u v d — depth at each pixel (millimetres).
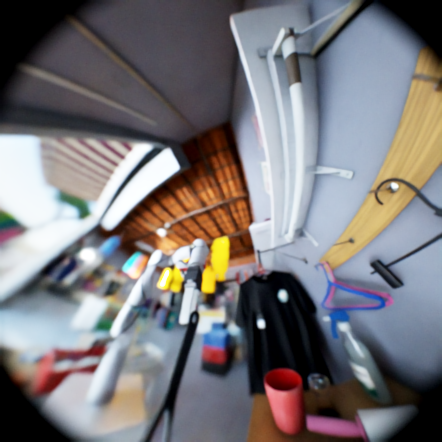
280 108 118
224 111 696
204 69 194
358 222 123
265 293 509
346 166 121
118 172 834
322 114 107
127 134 345
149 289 324
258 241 936
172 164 955
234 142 1343
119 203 1189
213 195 2169
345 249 168
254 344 294
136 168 837
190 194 2067
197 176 1769
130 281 3303
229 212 2656
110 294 1543
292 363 171
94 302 748
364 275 111
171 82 207
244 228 3385
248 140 715
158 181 1073
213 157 1503
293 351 209
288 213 318
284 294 459
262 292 522
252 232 836
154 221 2596
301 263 487
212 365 652
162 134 654
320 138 151
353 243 142
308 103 103
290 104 105
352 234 143
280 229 408
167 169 986
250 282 622
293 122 131
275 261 1246
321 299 289
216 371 592
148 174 980
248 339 334
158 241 3543
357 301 117
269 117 141
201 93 366
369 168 75
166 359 691
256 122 421
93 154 617
